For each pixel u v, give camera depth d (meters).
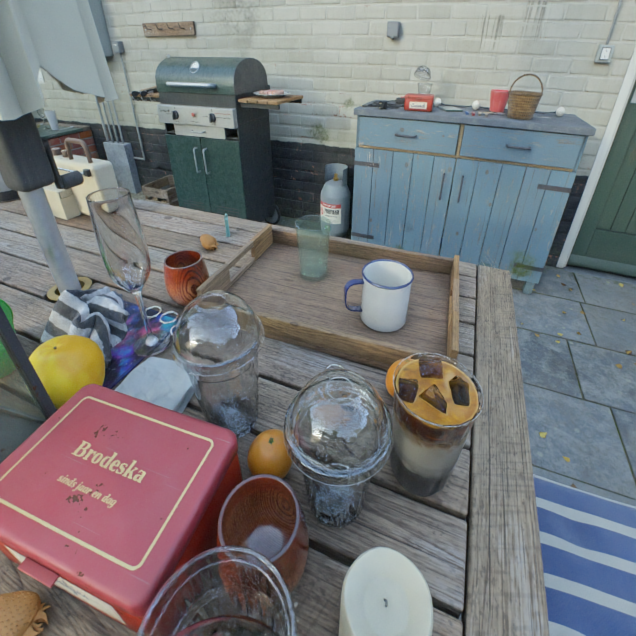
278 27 2.347
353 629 0.204
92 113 3.307
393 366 0.458
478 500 0.368
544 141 1.695
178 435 0.329
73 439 0.323
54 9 0.448
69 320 0.524
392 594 0.224
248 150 2.291
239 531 0.321
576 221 2.216
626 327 1.870
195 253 0.636
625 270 2.256
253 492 0.316
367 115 1.939
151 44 2.749
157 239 0.856
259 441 0.361
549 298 2.081
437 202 2.024
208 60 2.116
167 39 2.680
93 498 0.281
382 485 0.389
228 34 2.492
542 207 1.831
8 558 0.316
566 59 1.876
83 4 0.501
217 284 0.630
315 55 2.343
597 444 1.304
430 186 1.997
